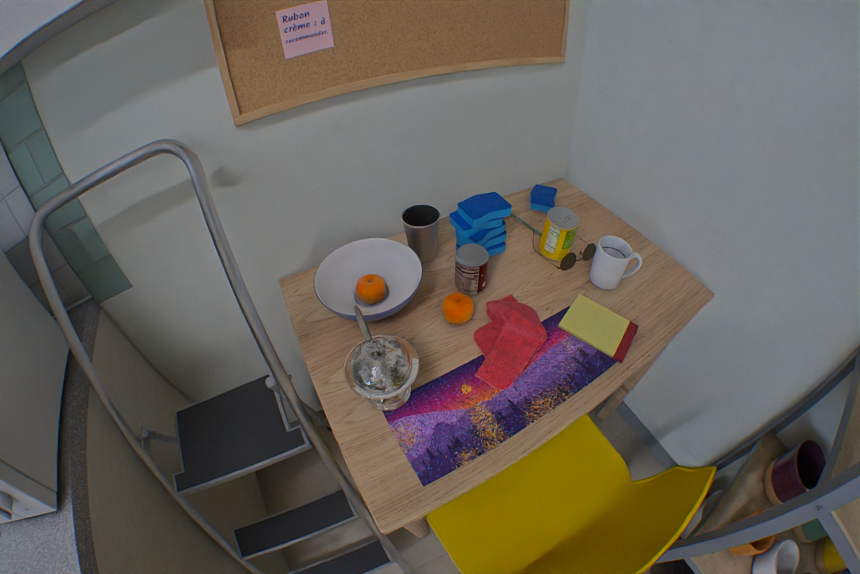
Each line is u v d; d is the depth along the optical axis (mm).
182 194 586
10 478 187
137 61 394
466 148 864
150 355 750
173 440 604
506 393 598
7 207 350
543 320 703
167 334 747
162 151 439
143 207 552
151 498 487
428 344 680
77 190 382
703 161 657
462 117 799
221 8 410
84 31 300
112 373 559
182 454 585
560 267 788
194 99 495
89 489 331
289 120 615
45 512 235
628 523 509
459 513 686
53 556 203
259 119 583
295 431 638
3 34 144
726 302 718
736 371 727
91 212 488
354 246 787
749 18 387
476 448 532
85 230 495
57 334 427
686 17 516
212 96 510
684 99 632
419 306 746
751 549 380
